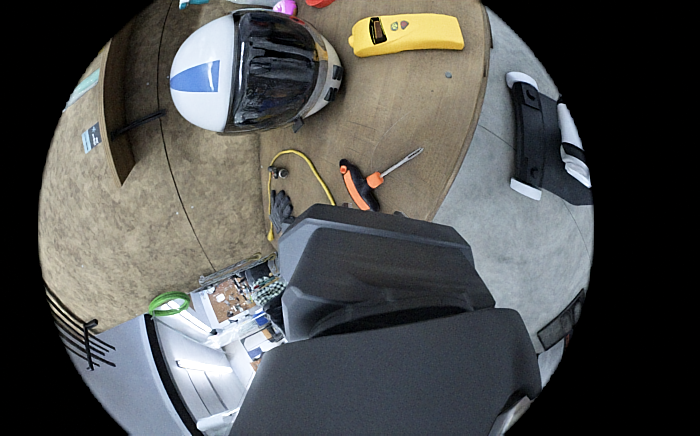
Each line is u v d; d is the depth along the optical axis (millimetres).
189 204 499
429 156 170
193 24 122
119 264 353
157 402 450
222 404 1520
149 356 854
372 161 242
